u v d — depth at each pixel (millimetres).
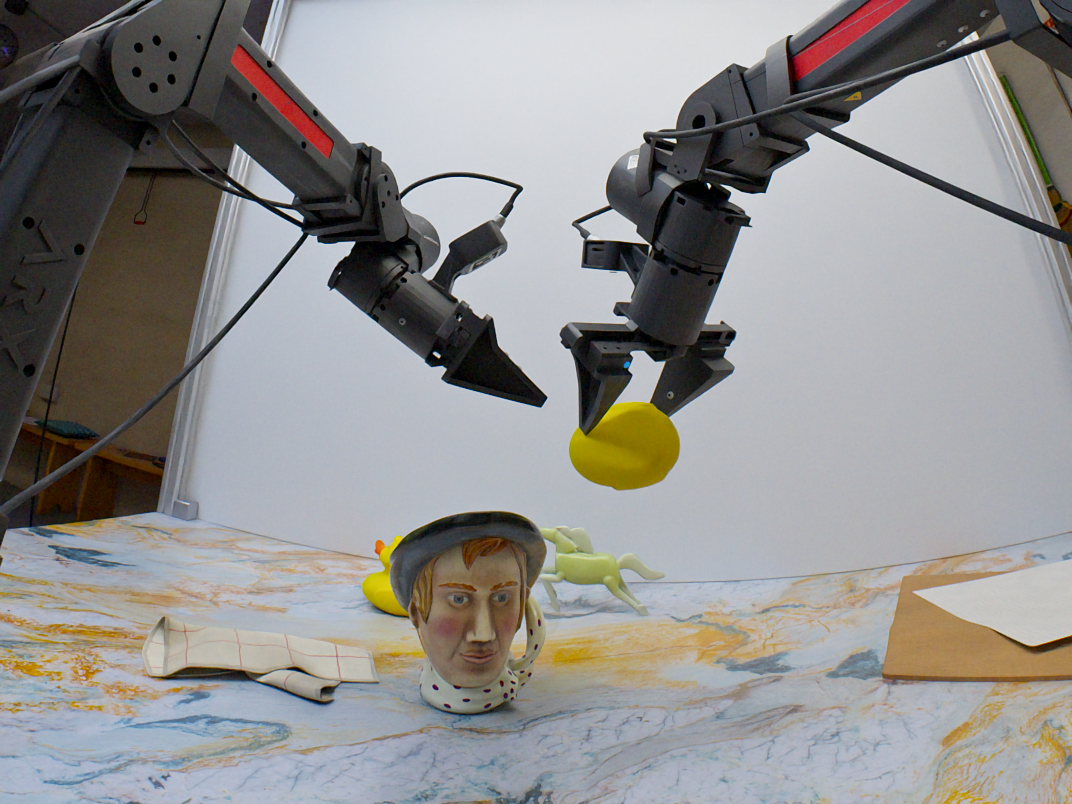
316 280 929
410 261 487
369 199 465
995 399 563
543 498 658
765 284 755
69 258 239
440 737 260
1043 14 1715
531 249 880
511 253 884
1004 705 198
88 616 349
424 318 439
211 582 487
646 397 708
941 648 284
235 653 323
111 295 3237
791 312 721
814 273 743
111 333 3076
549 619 467
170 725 234
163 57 304
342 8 1291
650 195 415
